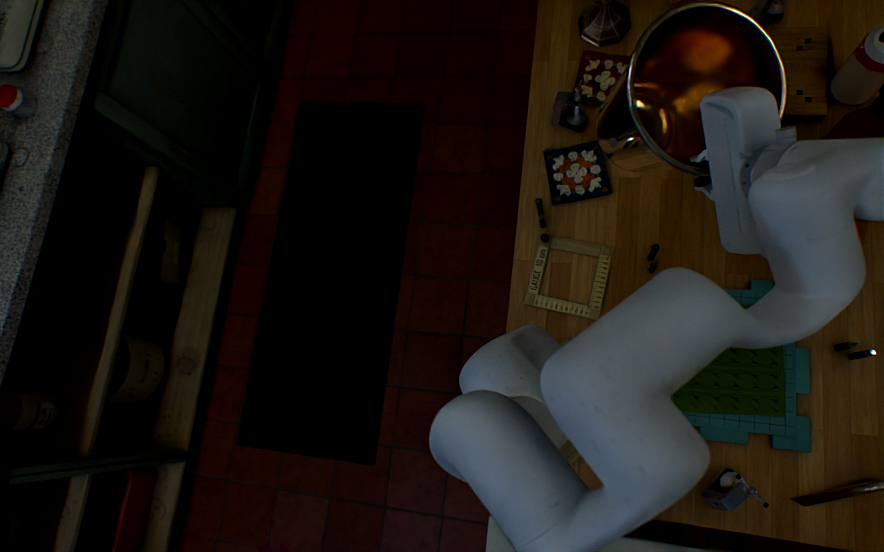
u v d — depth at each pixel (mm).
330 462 1978
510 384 667
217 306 2087
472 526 1840
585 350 435
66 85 1399
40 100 1405
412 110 2218
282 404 2055
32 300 1766
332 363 2052
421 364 1992
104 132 1571
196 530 2018
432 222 2105
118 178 1807
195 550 2003
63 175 1853
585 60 1199
